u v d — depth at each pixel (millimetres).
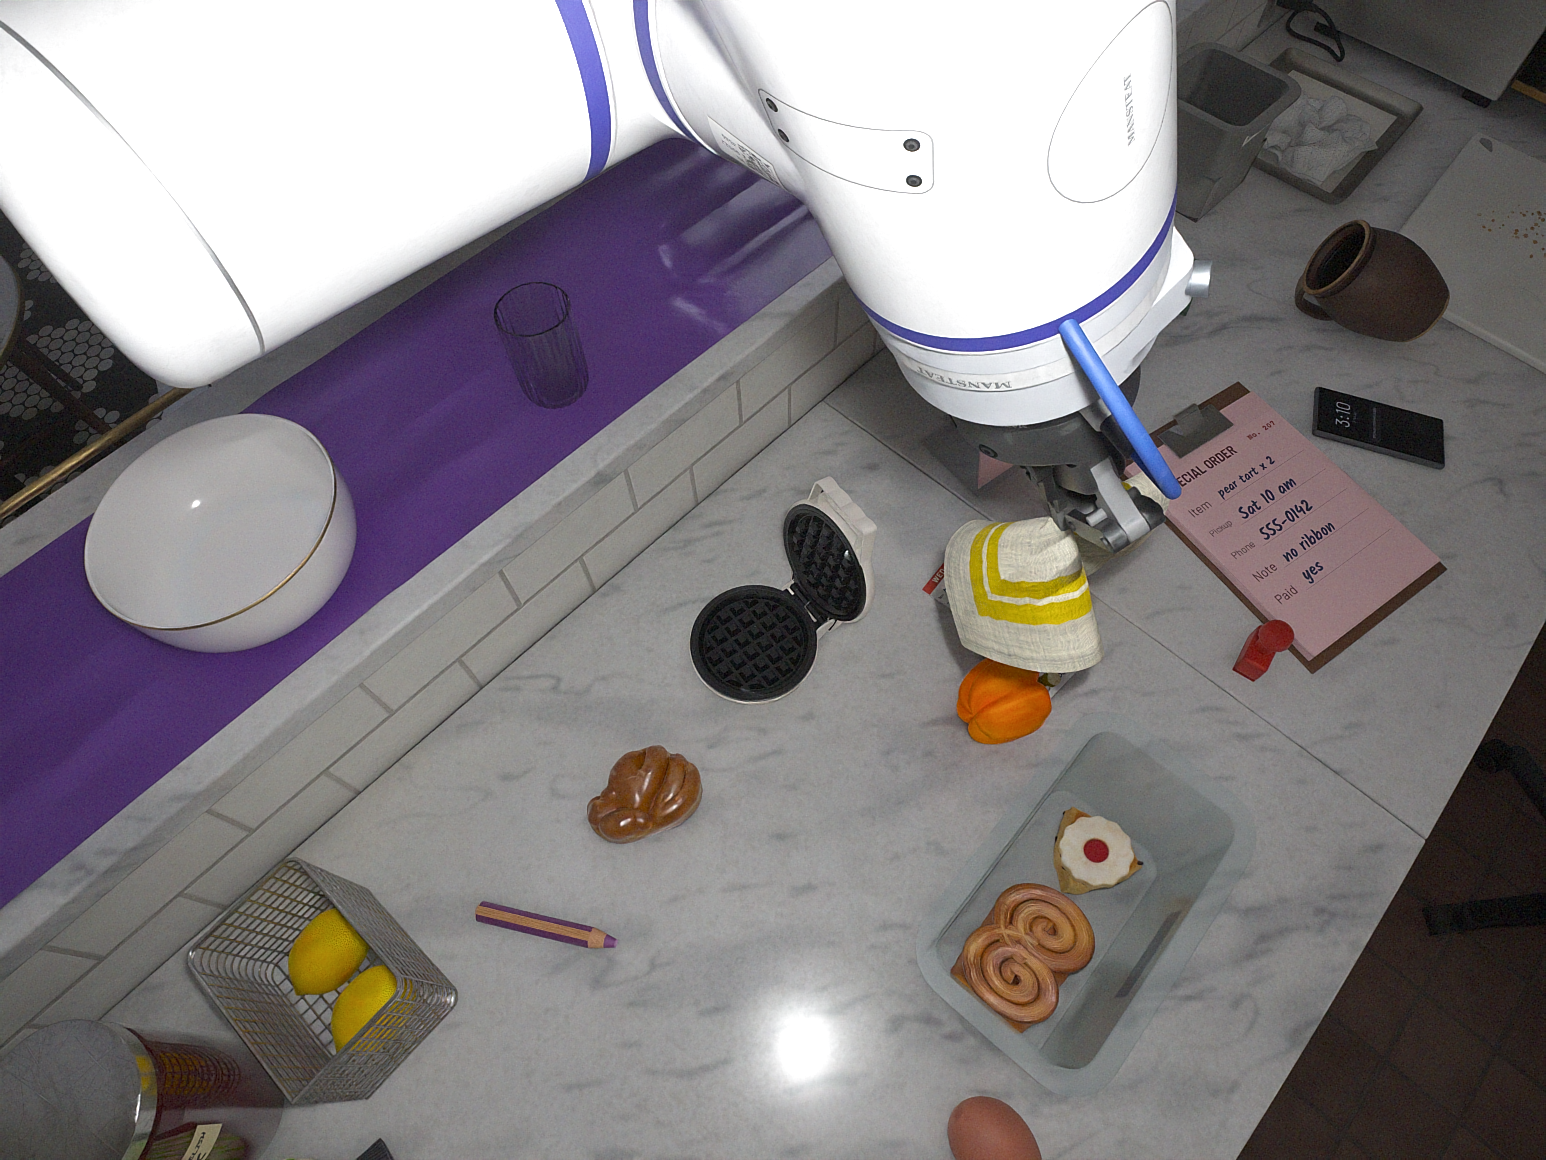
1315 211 1223
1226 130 1077
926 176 190
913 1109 705
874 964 761
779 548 967
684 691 888
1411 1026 1521
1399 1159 1421
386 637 714
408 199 221
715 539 974
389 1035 668
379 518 764
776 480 1011
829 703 879
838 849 809
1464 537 956
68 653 709
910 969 758
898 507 990
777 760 852
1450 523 966
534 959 768
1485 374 1072
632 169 991
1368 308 1028
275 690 691
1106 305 239
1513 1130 1432
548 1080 721
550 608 903
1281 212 1222
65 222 178
